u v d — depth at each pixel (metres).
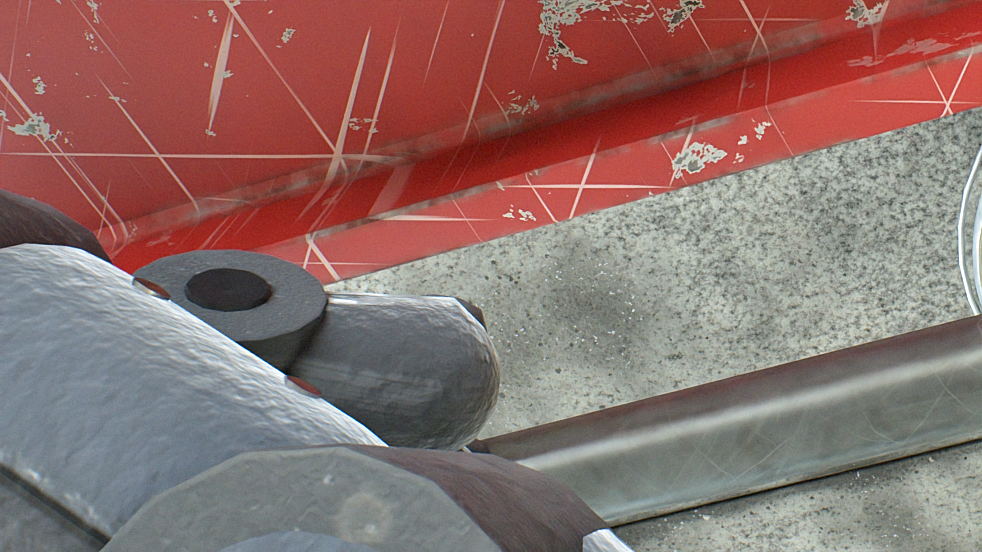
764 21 0.278
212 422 0.064
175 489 0.058
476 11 0.278
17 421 0.062
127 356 0.065
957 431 0.293
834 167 1.113
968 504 1.251
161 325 0.068
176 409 0.064
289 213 0.284
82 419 0.062
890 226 1.134
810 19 0.277
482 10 0.278
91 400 0.063
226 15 0.280
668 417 0.301
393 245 0.269
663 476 0.298
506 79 0.284
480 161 0.276
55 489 0.060
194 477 0.059
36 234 0.076
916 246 1.142
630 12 0.277
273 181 0.295
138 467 0.061
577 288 1.165
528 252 1.152
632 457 0.299
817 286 1.160
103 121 0.290
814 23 0.278
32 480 0.060
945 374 0.289
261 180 0.295
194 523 0.058
